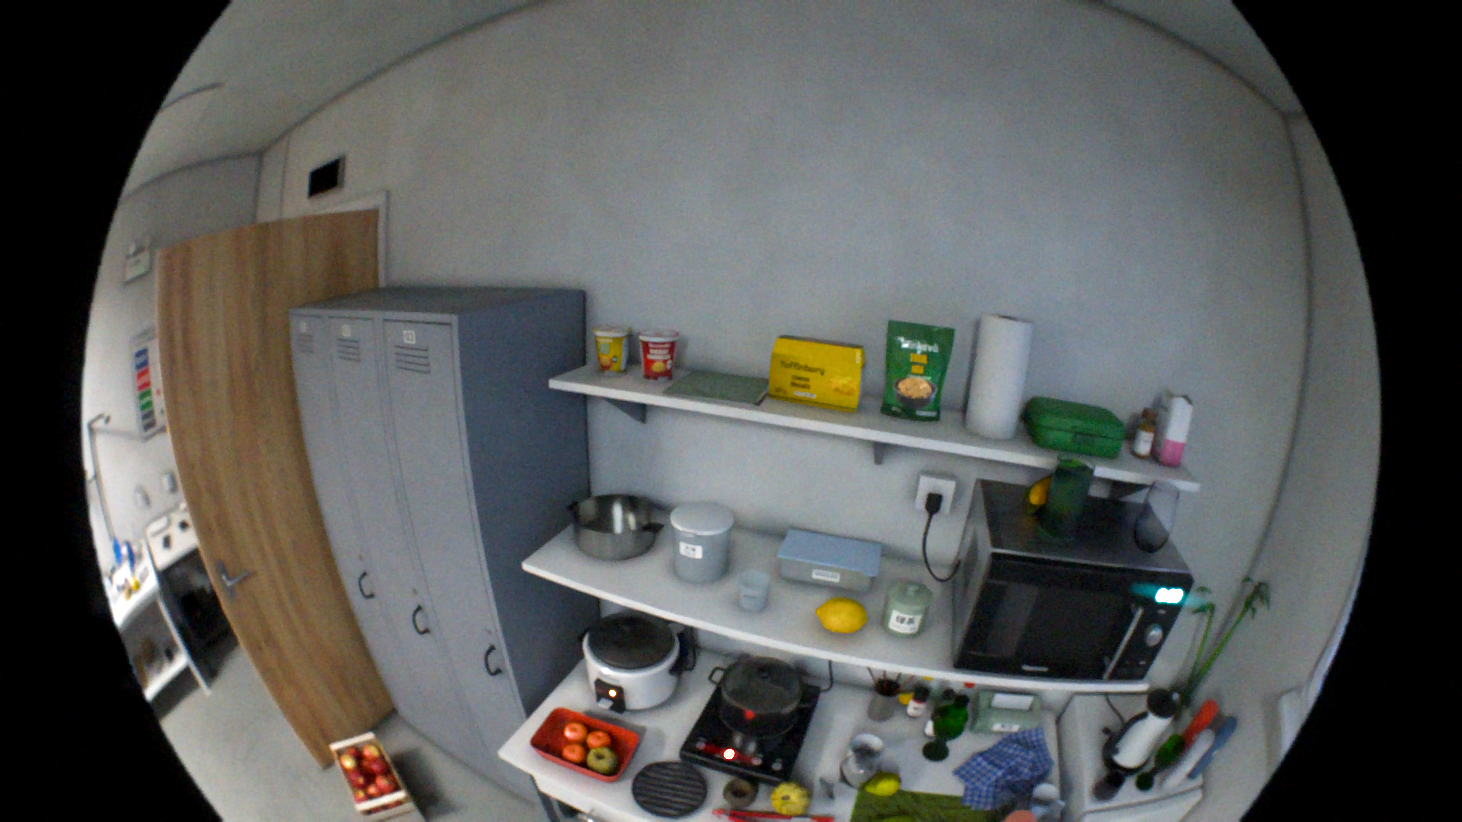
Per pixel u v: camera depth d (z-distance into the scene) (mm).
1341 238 356
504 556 1200
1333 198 322
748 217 1192
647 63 1148
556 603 1438
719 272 1252
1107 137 848
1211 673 952
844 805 1037
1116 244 919
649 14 1101
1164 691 873
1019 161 950
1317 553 543
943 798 1020
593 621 1657
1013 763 1066
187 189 1358
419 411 1076
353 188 1618
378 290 1522
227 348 1068
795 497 1351
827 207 1127
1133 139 820
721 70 1101
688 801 1048
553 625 1431
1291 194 598
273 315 1239
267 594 1255
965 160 993
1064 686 826
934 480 1181
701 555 1152
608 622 1394
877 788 1040
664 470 1457
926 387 1037
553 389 1313
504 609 1211
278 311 1257
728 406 1080
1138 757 826
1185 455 966
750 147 1140
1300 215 599
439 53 1327
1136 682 771
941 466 1204
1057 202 946
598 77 1198
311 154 1690
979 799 990
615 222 1302
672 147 1198
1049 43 820
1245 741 551
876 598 1142
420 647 1425
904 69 970
